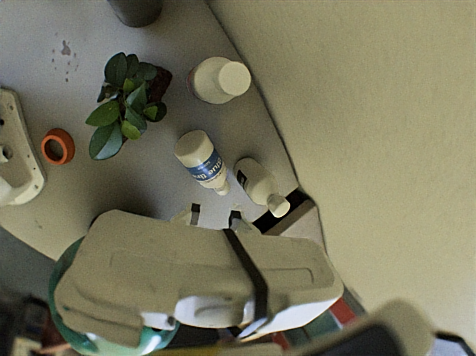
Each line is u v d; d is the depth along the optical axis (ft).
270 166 1.107
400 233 0.489
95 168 0.685
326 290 0.280
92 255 0.236
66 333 0.267
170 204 0.963
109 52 0.477
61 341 1.437
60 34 0.333
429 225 0.320
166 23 0.505
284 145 1.170
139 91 0.415
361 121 0.415
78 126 0.561
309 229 1.488
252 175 0.838
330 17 0.256
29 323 2.644
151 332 0.421
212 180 0.781
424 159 0.266
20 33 0.219
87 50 0.429
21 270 3.051
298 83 0.564
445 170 0.215
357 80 0.332
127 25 0.443
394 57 0.203
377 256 0.786
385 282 0.827
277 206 0.687
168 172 0.860
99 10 0.361
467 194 0.167
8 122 0.342
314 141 0.763
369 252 0.874
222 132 0.865
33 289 3.631
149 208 0.920
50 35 0.310
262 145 1.000
